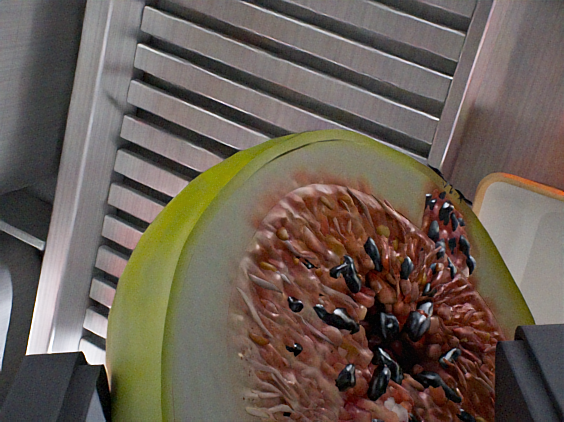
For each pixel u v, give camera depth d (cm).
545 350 9.5
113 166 42.4
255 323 10.1
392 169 11.8
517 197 35.0
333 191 11.2
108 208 43.3
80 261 43.0
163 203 42.0
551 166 35.5
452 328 11.7
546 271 36.0
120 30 39.2
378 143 11.8
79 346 45.5
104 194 42.6
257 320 10.0
